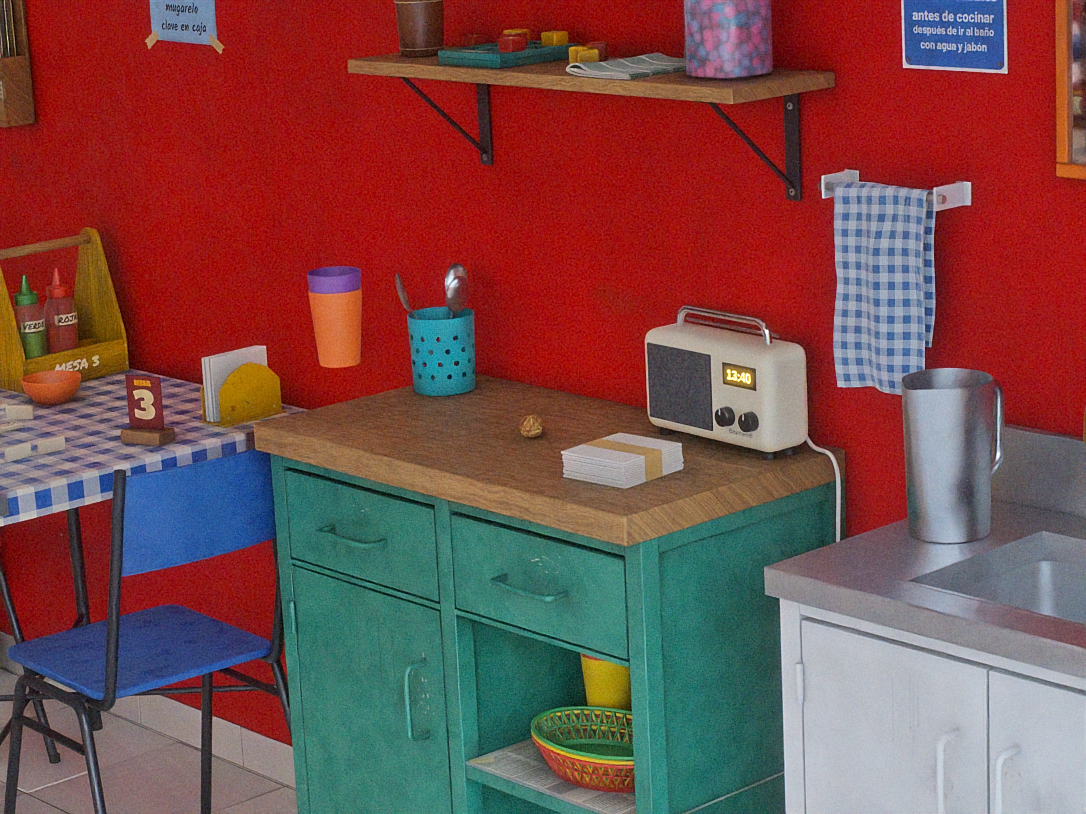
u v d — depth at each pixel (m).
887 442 3.567
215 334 4.722
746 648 3.570
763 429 3.566
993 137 3.331
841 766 3.186
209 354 4.748
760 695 3.604
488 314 4.142
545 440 3.754
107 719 5.221
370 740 3.909
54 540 5.296
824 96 3.530
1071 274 3.282
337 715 3.963
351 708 3.930
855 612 3.084
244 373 4.451
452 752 3.769
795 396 3.578
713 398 3.630
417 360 4.052
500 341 4.133
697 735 3.529
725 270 3.733
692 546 3.469
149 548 3.938
